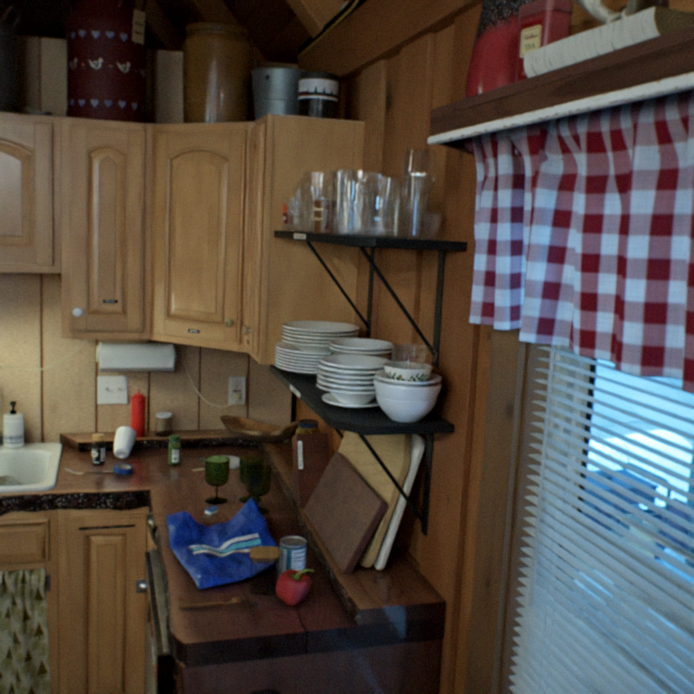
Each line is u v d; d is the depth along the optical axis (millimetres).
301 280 2516
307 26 2985
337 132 2477
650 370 1077
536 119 1171
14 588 2602
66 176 2763
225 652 1750
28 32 5167
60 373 3149
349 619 1861
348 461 2339
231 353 3332
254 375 3374
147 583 2210
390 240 1735
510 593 1633
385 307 2362
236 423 3301
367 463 2220
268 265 2476
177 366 3276
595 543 1371
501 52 1368
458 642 1870
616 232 1167
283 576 1913
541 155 1288
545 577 1532
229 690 1771
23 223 2733
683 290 1040
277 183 2448
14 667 2651
